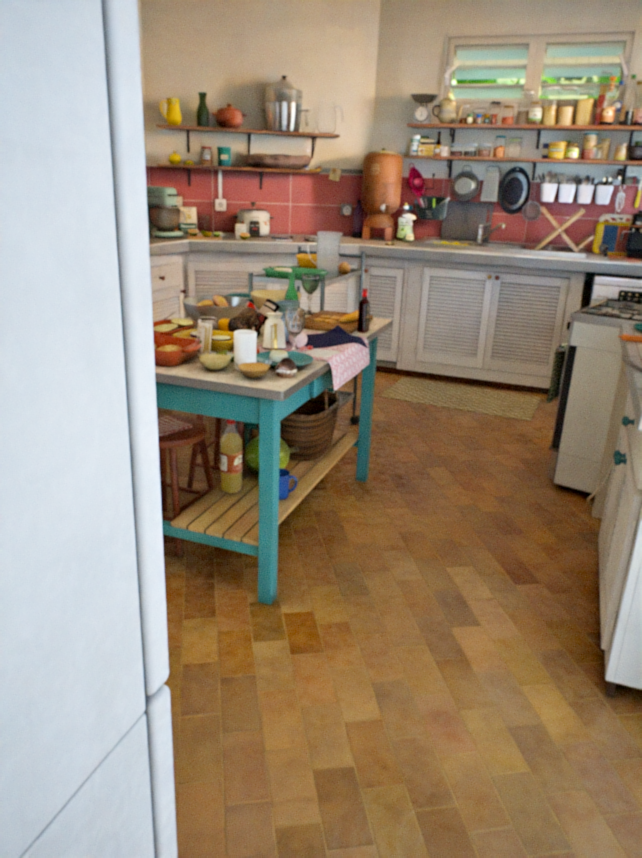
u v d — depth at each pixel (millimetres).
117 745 894
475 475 3417
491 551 2711
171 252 4479
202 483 3202
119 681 871
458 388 4850
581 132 4778
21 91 581
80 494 738
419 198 5118
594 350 3024
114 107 703
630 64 4553
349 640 2152
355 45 5038
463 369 4945
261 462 2147
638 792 1652
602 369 3024
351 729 1804
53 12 601
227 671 1995
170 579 2435
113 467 787
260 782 1635
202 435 2572
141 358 806
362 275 3775
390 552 2673
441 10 4847
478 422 4184
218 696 1899
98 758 853
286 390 2008
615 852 1501
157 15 4765
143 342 805
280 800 1590
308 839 1500
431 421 4167
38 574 695
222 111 4874
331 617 2261
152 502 879
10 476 637
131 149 730
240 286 4892
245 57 4944
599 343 3004
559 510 3082
